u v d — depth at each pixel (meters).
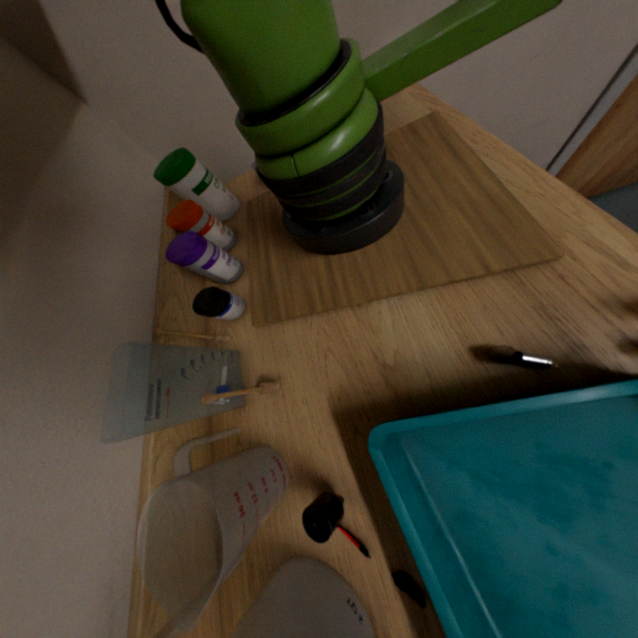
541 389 0.181
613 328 0.176
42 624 0.148
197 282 0.405
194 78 0.380
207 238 0.381
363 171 0.198
